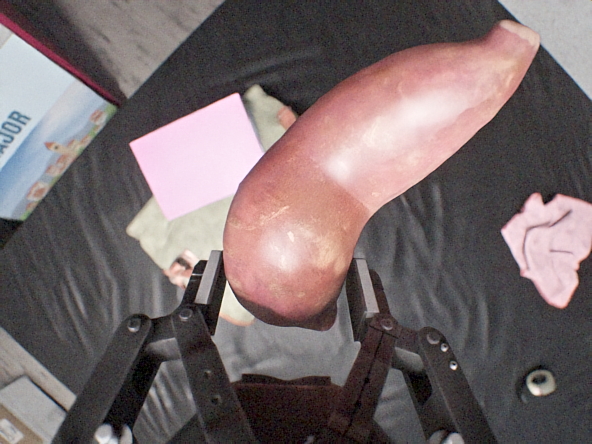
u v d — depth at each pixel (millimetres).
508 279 675
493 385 674
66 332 612
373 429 94
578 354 690
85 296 615
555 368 685
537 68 678
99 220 616
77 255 613
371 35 651
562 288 664
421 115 116
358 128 125
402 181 137
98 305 617
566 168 684
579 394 691
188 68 626
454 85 110
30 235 606
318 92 644
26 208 984
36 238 607
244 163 455
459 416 97
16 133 787
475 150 668
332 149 131
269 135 484
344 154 130
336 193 134
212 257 151
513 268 675
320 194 132
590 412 695
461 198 666
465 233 667
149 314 624
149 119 622
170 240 483
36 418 1132
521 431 681
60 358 611
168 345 119
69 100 859
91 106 938
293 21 640
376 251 654
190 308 124
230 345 635
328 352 648
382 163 129
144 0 1307
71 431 83
